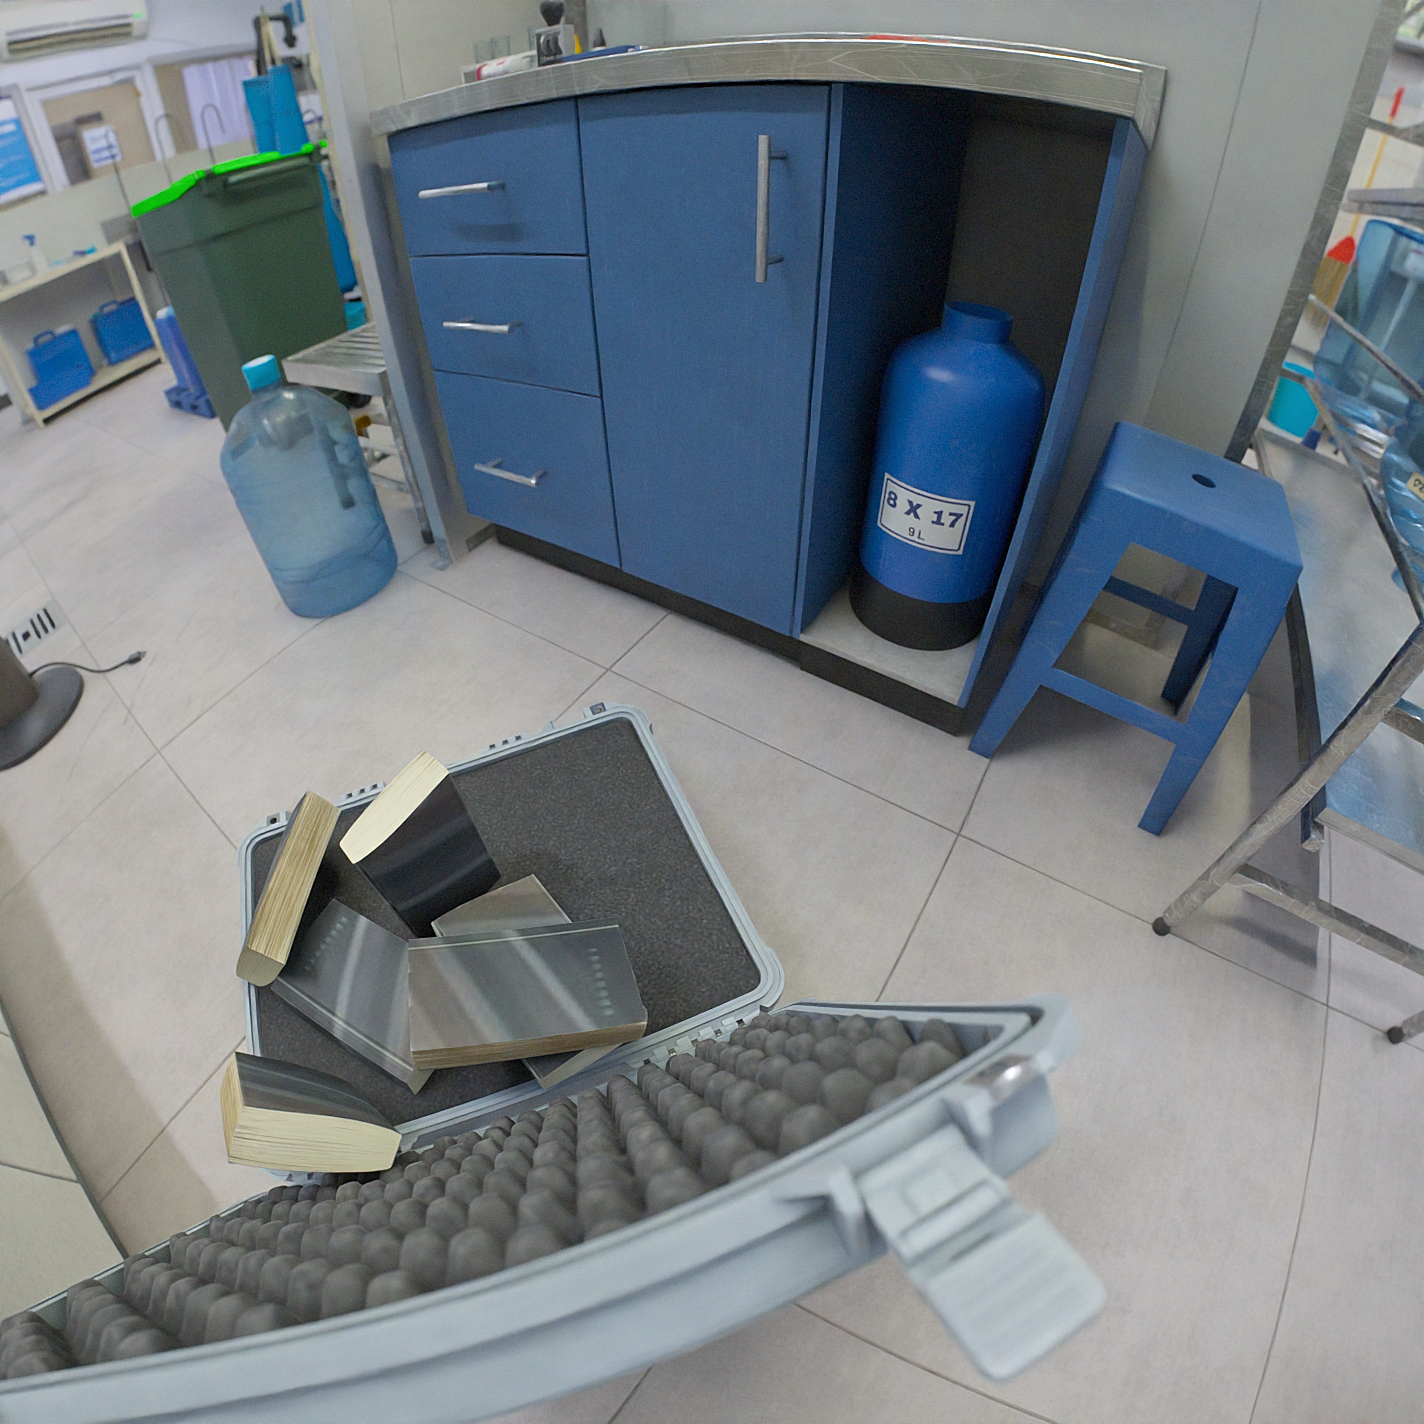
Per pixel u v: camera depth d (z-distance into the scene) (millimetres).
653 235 662
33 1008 629
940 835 875
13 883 756
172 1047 632
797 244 593
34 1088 548
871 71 423
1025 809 900
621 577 1203
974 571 856
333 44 587
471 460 1119
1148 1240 514
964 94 433
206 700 1041
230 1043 648
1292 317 664
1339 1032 637
